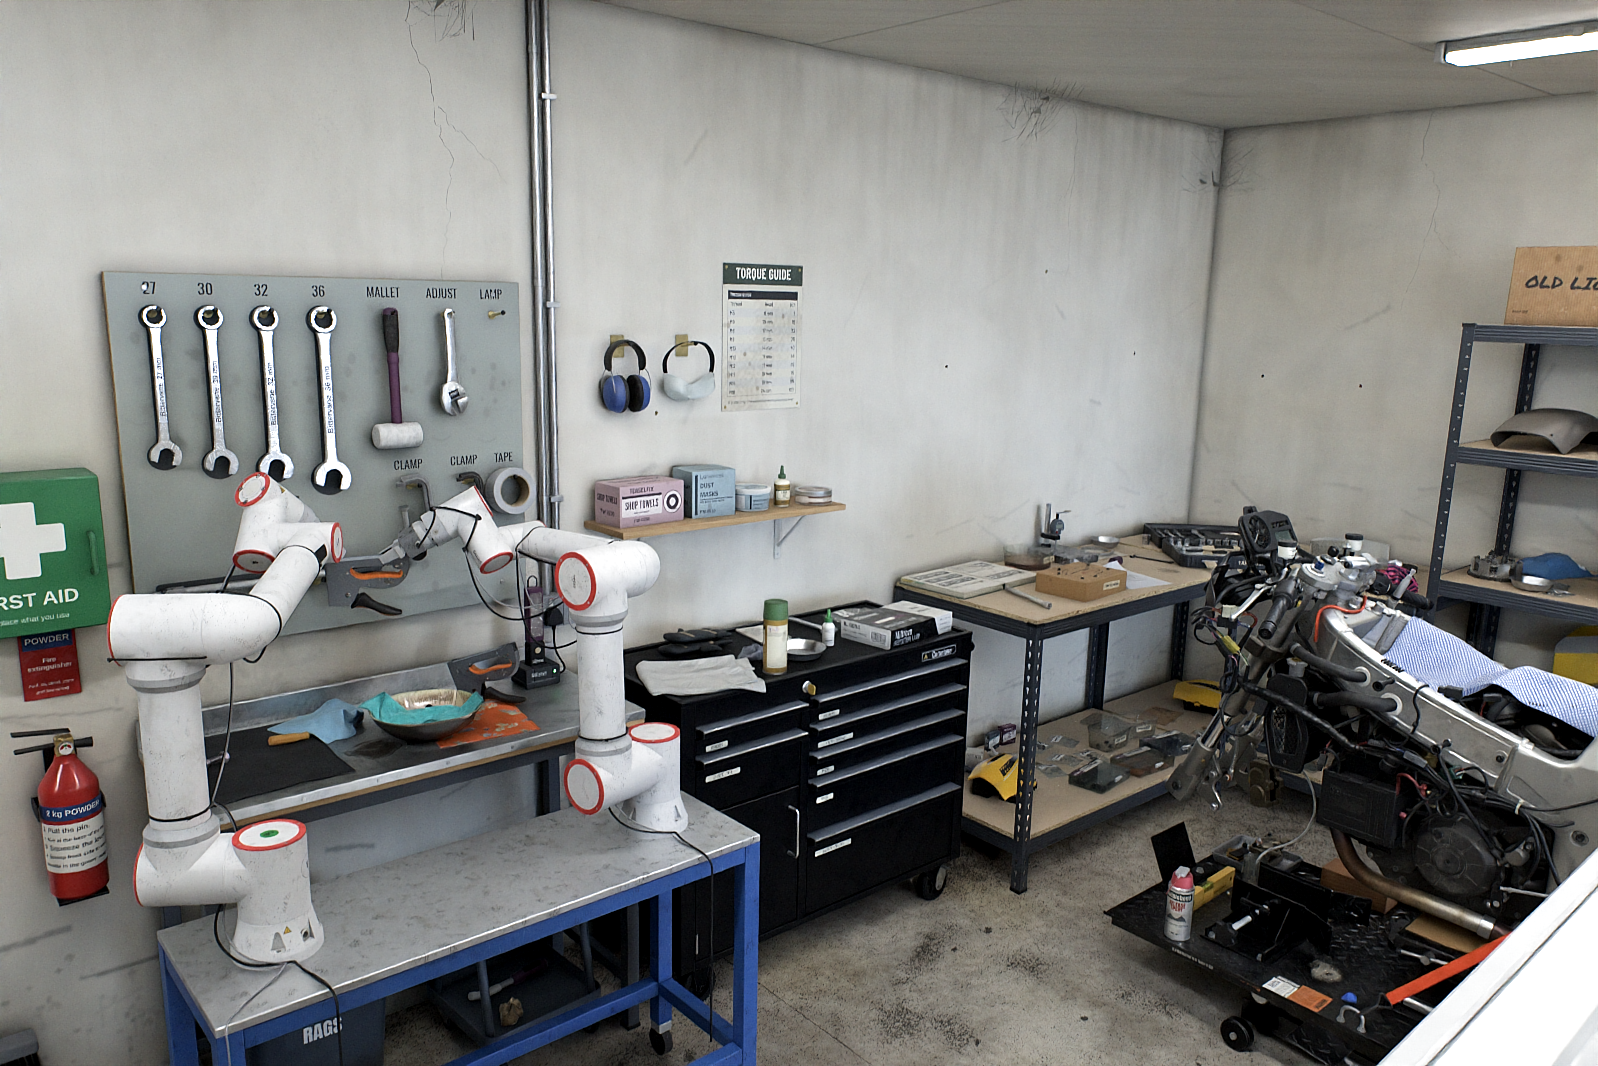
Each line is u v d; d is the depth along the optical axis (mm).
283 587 2000
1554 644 4092
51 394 2309
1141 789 4073
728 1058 2552
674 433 3289
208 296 2430
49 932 2472
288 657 2698
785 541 3628
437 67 2687
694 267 3237
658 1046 2871
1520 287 3634
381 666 2847
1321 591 2842
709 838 2472
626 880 2288
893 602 3995
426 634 2909
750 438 3468
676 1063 2846
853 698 3210
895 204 3685
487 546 2543
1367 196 4396
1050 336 4297
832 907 3301
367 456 2703
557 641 3158
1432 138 4201
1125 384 4655
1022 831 3651
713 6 2936
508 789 3138
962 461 4100
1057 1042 2958
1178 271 4759
